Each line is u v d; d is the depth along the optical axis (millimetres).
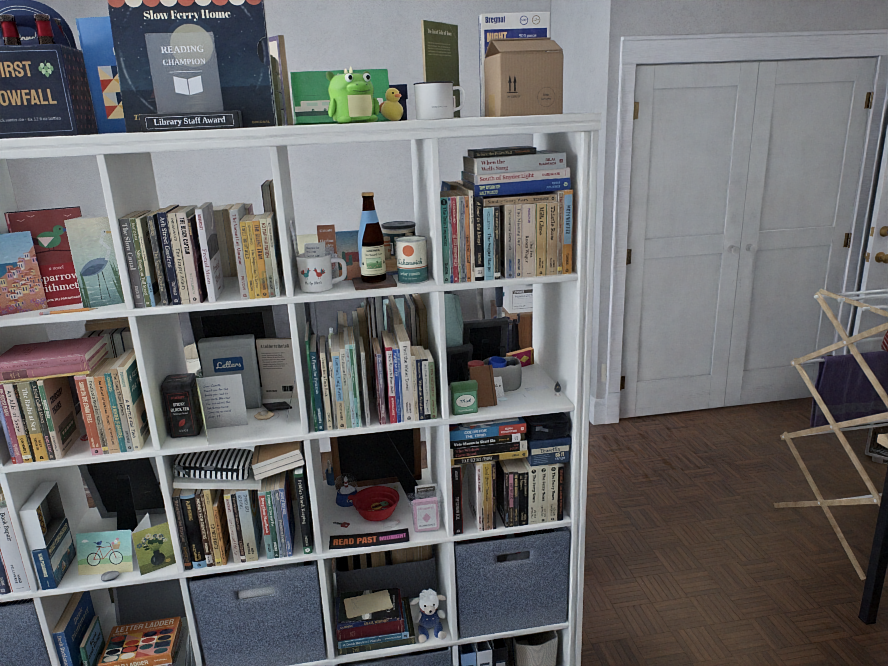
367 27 4043
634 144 3573
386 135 1448
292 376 1835
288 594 1775
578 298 1645
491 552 1838
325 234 1660
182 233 1458
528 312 4315
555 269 1623
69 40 1438
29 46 1316
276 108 1509
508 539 1835
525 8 4154
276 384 1844
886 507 2279
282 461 1691
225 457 1694
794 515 3077
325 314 4230
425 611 1905
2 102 1337
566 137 1626
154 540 1695
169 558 1729
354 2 3990
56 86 1345
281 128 1410
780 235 3877
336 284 1628
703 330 4000
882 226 3791
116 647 1817
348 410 1648
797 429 3877
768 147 3712
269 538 1722
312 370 1602
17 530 1597
